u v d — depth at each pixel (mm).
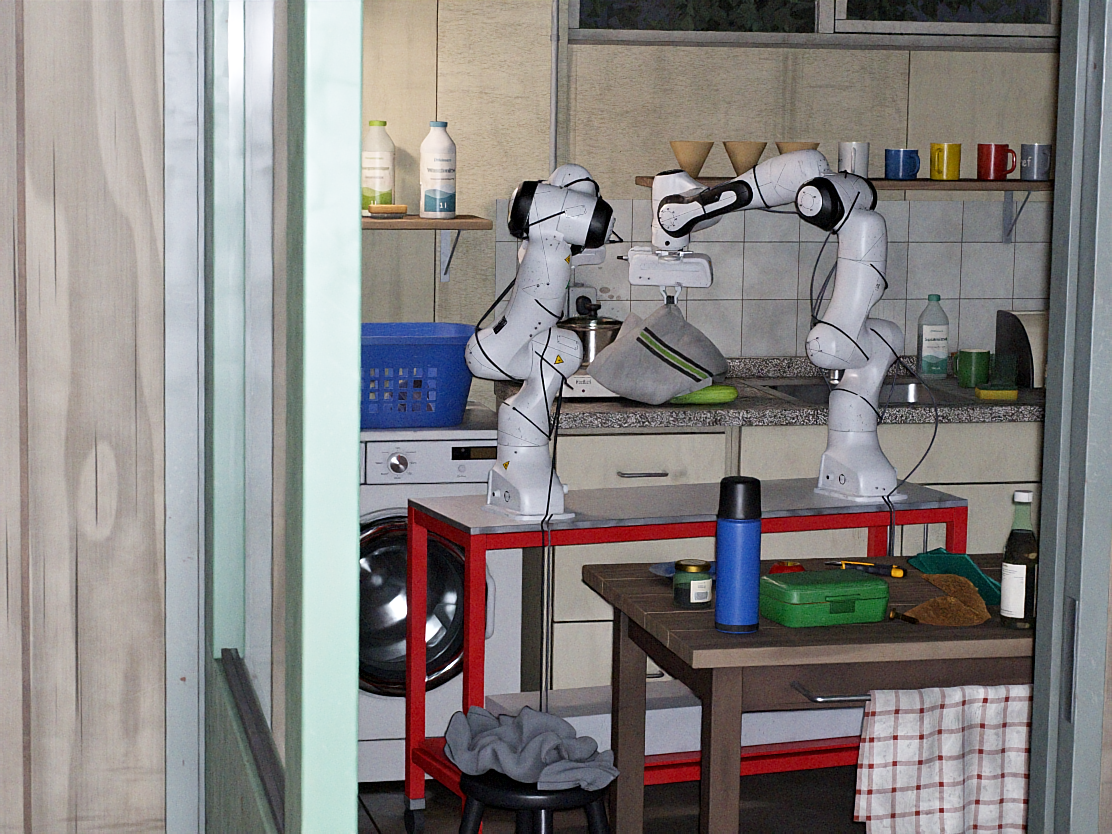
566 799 4642
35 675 2724
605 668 6317
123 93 2666
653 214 6836
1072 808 3014
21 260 2673
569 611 6277
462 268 6750
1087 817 3020
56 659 2727
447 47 6665
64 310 2682
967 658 4633
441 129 6508
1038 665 3097
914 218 6999
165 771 2771
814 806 6210
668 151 6832
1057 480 3008
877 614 4690
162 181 2687
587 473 6242
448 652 6262
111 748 2753
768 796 6288
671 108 6818
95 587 2726
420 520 5759
